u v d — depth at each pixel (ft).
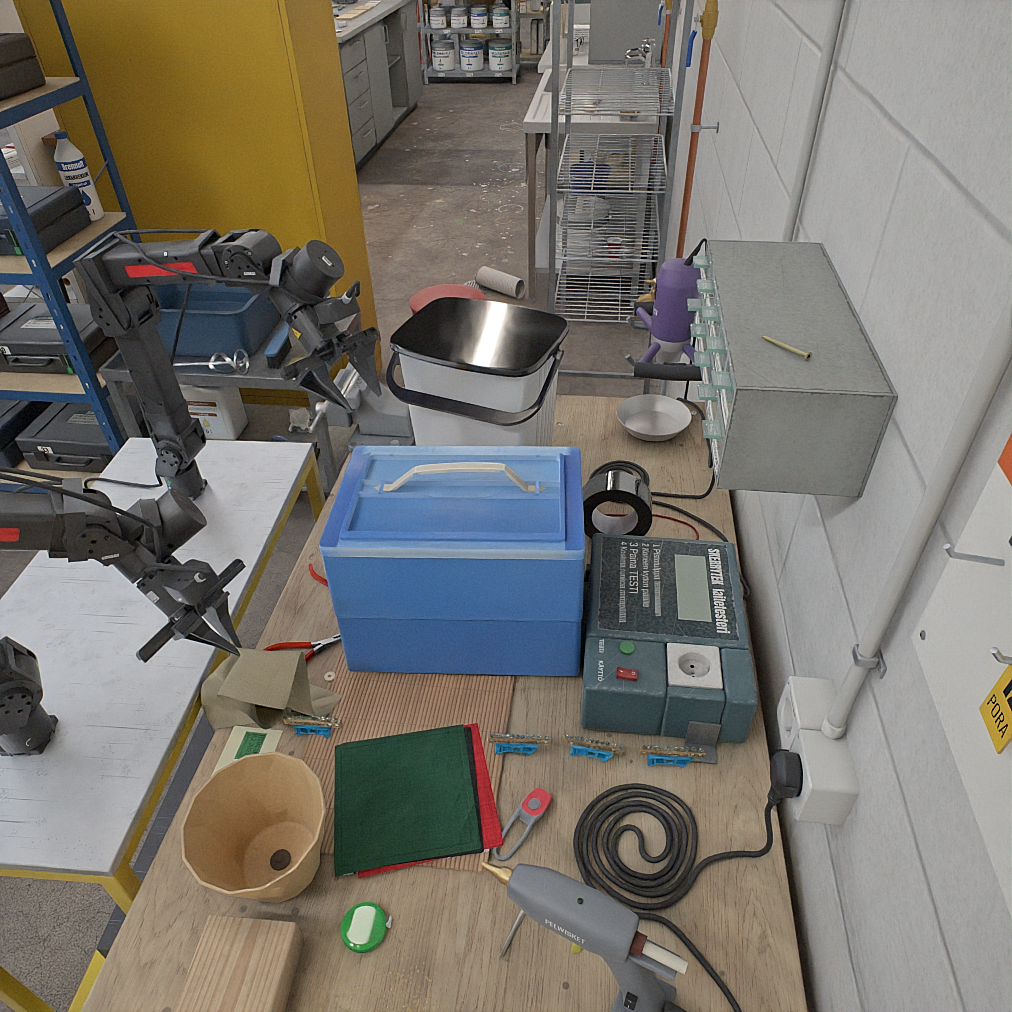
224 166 8.721
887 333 2.419
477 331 4.306
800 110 3.763
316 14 8.381
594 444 5.067
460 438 4.454
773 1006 2.561
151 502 2.999
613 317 12.938
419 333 4.303
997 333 1.615
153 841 5.007
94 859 2.879
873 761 2.304
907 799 2.053
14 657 3.092
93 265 3.539
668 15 12.033
